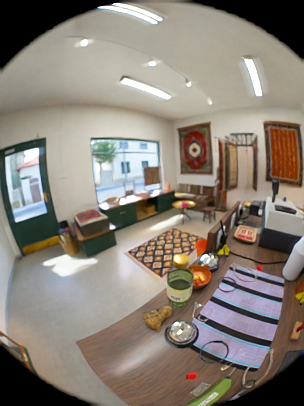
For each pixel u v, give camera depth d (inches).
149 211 131.55
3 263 31.83
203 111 114.20
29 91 25.45
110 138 106.11
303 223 11.63
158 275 57.44
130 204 109.99
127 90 70.76
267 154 84.55
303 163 57.02
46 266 56.44
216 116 109.94
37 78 20.03
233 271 14.80
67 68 26.85
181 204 111.23
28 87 21.47
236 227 27.27
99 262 67.17
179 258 10.37
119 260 69.64
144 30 14.16
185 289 9.92
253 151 87.51
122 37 17.21
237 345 4.91
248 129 90.78
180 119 143.79
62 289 43.24
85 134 85.06
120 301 42.57
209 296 11.94
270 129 72.72
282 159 73.89
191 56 33.16
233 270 14.98
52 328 21.26
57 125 65.84
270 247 16.90
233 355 3.99
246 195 113.85
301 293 5.20
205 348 5.78
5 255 37.83
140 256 72.92
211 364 3.90
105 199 107.74
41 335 15.10
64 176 80.50
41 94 36.39
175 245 81.82
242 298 10.17
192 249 75.69
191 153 148.35
